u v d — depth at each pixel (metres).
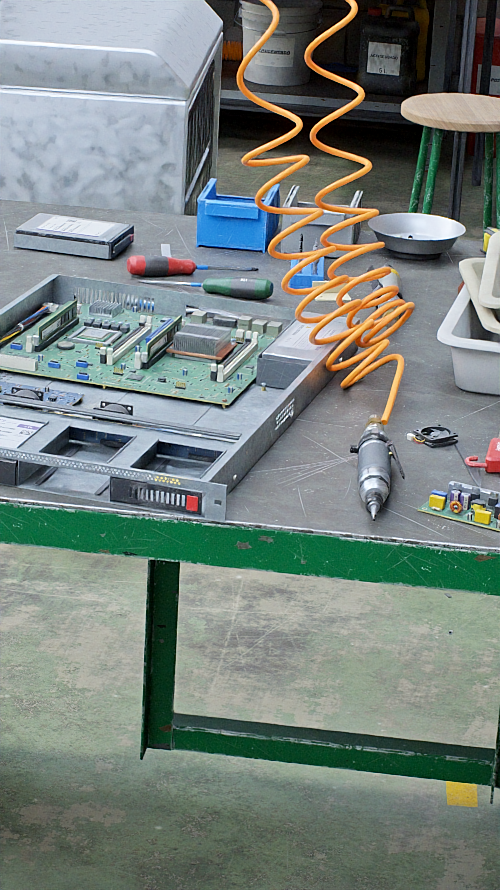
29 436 2.553
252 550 2.451
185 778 3.645
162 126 4.298
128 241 3.396
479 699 3.959
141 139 4.310
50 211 3.583
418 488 2.560
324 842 3.482
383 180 7.389
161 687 3.221
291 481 2.560
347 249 2.997
